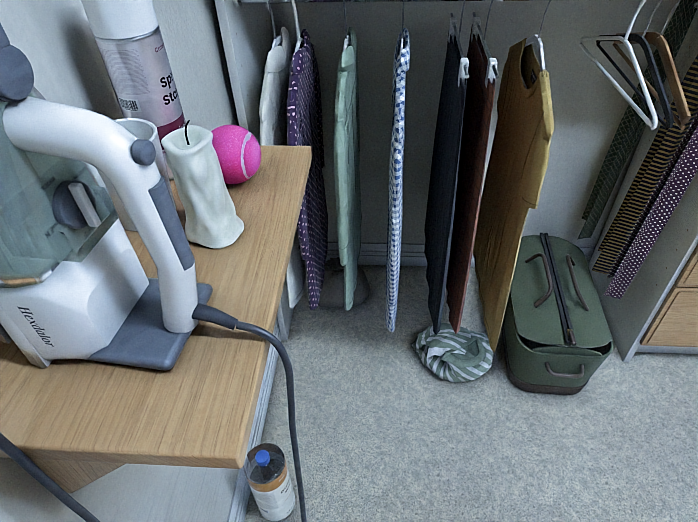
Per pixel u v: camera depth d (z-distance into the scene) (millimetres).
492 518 1202
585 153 1504
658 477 1263
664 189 1174
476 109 1048
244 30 1049
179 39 808
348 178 1114
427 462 1306
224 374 397
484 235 1428
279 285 472
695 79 1077
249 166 560
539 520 1196
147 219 328
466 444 1339
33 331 374
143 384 392
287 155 635
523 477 1272
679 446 1321
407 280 1791
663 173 1162
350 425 1387
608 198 1506
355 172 1224
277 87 1020
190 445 355
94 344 396
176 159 440
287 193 575
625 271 1354
